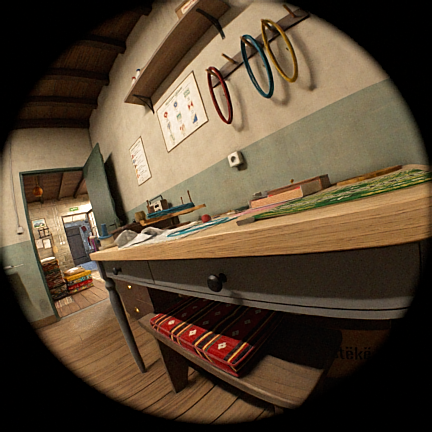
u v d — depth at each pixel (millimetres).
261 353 483
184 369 881
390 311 186
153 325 748
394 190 188
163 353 836
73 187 5839
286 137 916
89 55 1770
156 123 1624
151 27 1446
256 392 371
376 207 157
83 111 2663
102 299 2744
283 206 416
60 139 2641
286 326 564
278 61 855
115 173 2448
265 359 456
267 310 606
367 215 163
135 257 550
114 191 2585
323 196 384
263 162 1026
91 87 2263
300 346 462
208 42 1101
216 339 528
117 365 1129
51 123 2497
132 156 2024
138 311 1569
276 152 966
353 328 604
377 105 639
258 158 1042
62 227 6233
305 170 887
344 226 178
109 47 1684
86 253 10840
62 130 2680
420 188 155
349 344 611
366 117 677
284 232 223
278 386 361
